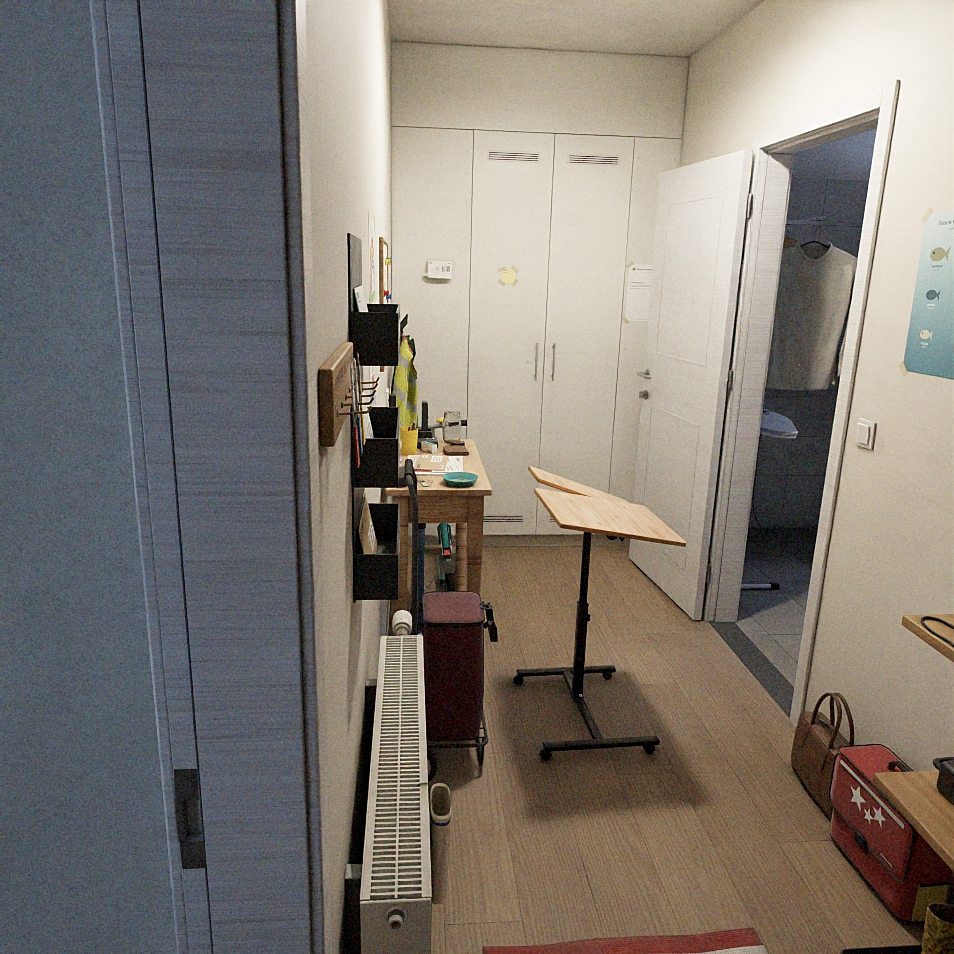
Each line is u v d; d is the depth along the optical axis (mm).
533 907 1924
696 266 3420
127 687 781
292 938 753
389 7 3196
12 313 679
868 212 2290
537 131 3827
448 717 2365
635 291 4073
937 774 1685
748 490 3374
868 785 1990
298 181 581
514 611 3590
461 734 2389
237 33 547
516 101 3782
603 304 4078
